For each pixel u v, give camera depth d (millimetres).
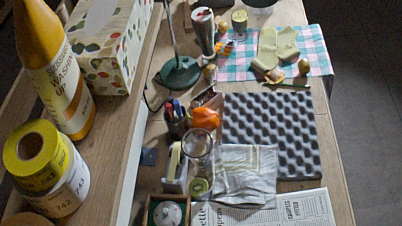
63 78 360
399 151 1820
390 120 2006
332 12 2921
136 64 520
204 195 798
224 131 989
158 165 907
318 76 1193
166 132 1001
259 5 983
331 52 2524
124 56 465
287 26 1389
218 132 1008
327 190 818
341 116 2054
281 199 803
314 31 1383
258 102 1089
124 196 512
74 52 436
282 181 875
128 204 513
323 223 745
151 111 1038
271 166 888
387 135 1918
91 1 535
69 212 319
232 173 866
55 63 345
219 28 1348
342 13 2908
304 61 1187
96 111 447
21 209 312
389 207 1547
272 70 1212
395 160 1774
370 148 1854
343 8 2966
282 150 945
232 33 1382
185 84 1141
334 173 889
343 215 786
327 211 770
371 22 2804
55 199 298
